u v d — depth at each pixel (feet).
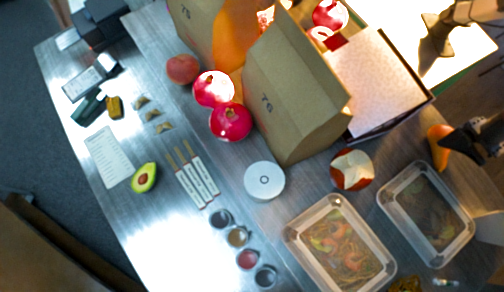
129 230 2.630
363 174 1.867
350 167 1.889
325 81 1.239
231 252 2.586
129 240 2.603
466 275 1.856
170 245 2.597
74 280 3.712
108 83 3.089
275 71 1.484
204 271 2.534
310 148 1.876
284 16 1.281
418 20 2.726
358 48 1.729
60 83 3.097
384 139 2.161
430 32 2.643
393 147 2.142
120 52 3.213
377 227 1.968
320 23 2.280
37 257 3.788
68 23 3.638
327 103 1.303
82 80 3.067
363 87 1.713
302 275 1.875
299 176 2.073
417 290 1.763
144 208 2.693
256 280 2.439
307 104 1.383
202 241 2.612
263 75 1.551
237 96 2.254
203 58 2.209
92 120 2.956
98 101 2.994
